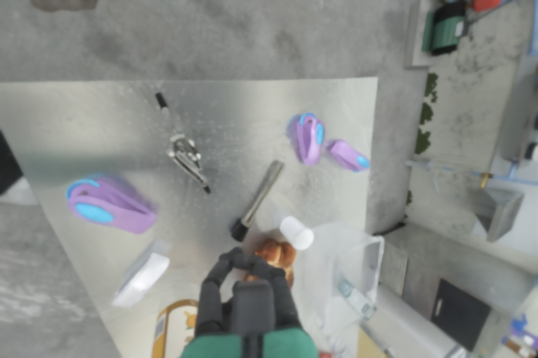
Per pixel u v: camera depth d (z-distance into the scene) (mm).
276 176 395
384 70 1518
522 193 1342
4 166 687
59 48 776
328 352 714
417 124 1875
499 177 1398
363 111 483
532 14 1150
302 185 462
